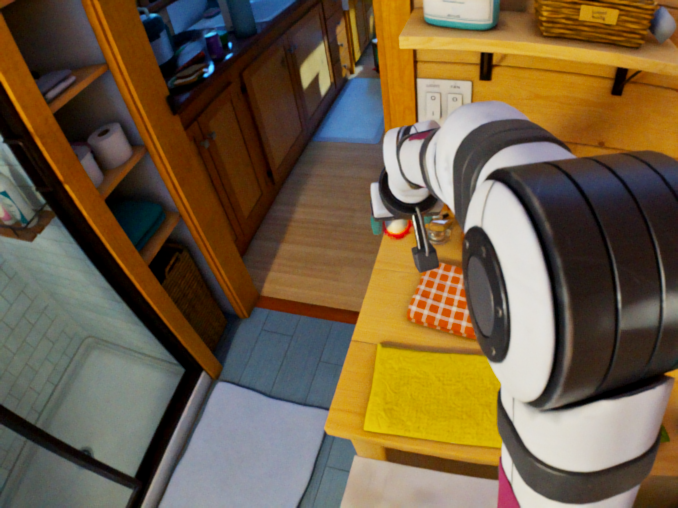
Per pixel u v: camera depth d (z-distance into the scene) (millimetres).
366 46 3888
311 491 1345
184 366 1546
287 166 2533
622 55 531
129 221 1297
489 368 641
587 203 91
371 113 2945
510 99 818
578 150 855
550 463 113
